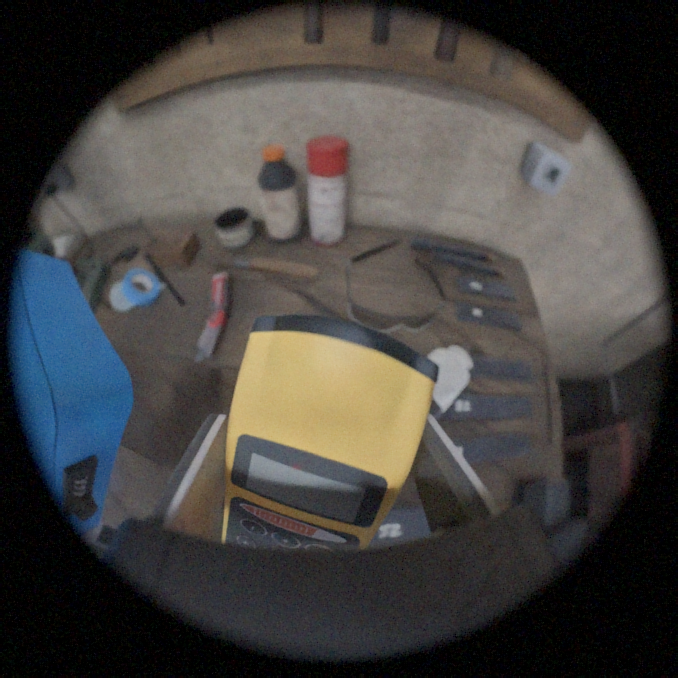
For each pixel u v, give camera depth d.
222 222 0.454
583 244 0.401
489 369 0.357
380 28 0.122
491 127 0.268
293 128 0.329
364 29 0.161
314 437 0.081
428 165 0.365
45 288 0.078
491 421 0.324
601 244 0.376
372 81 0.245
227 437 0.086
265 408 0.084
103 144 0.282
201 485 0.062
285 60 0.208
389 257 0.462
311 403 0.078
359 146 0.353
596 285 0.495
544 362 0.371
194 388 0.333
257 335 0.088
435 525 0.067
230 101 0.273
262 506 0.080
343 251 0.464
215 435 0.080
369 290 0.423
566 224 0.377
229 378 0.344
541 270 0.519
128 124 0.263
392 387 0.078
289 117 0.310
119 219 0.494
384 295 0.420
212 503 0.067
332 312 0.400
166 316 0.387
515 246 0.478
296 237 0.466
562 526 0.157
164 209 0.483
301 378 0.077
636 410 0.782
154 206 0.471
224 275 0.408
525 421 0.322
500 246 0.491
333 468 0.080
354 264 0.449
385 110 0.287
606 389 1.101
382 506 0.077
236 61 0.200
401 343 0.079
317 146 0.294
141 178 0.391
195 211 0.496
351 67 0.227
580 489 0.720
